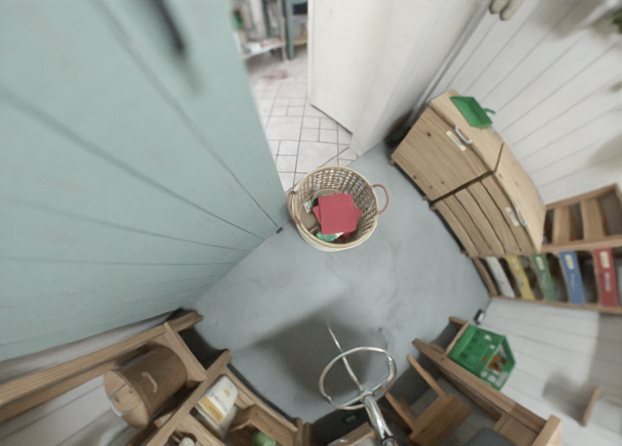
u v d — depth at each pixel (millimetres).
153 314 487
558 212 346
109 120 78
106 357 218
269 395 734
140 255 252
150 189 186
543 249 361
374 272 927
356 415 665
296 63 1413
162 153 164
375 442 389
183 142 179
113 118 80
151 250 274
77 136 58
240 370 770
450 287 903
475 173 549
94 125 67
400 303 885
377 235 975
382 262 940
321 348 824
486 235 662
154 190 194
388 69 461
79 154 68
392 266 935
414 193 1047
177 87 113
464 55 394
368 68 590
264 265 925
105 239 155
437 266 936
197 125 176
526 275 545
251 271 916
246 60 1460
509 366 385
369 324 858
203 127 186
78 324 149
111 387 204
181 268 441
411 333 839
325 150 1100
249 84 177
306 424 662
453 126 505
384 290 904
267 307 873
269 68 1383
